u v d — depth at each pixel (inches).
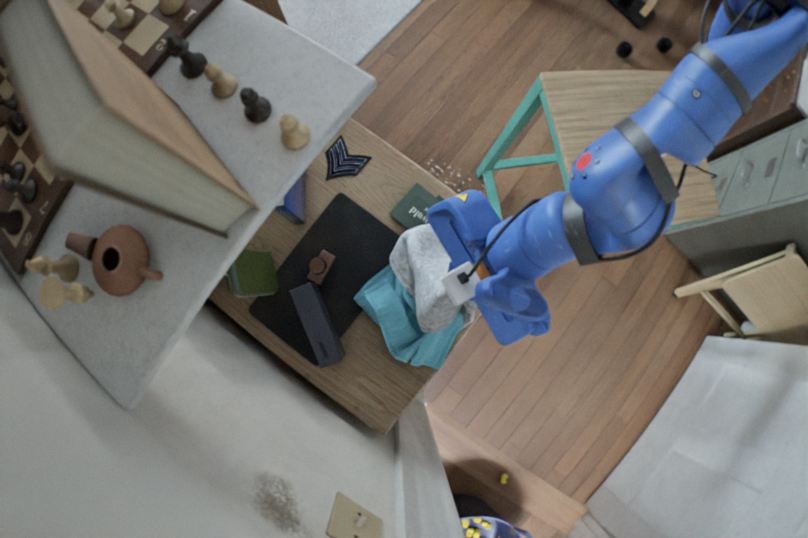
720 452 44.95
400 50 68.51
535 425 65.17
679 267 66.41
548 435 65.06
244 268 28.89
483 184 67.20
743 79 10.03
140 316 14.43
